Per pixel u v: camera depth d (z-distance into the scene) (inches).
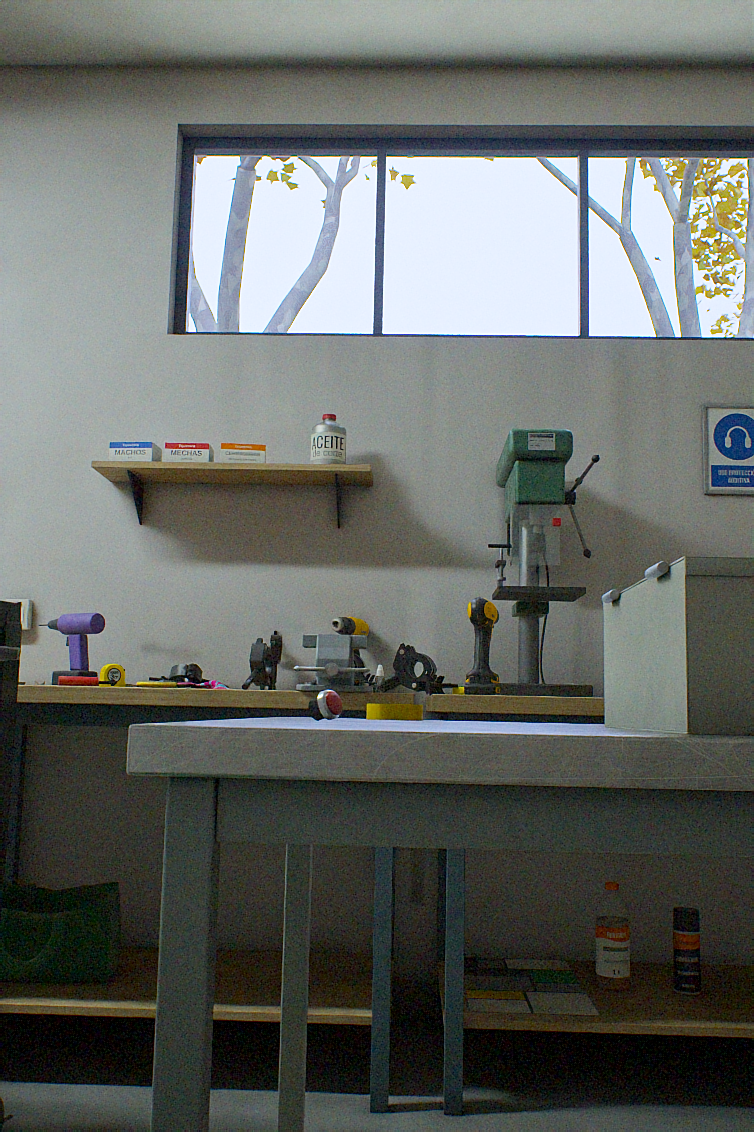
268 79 131.77
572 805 24.71
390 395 125.76
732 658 28.16
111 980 102.46
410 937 117.28
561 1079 98.07
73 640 113.61
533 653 113.37
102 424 126.42
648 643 32.64
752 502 122.64
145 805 120.16
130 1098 90.88
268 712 93.93
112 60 131.70
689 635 28.28
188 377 126.87
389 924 90.95
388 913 91.08
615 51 127.62
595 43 126.19
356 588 122.76
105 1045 104.83
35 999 95.31
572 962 114.27
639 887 117.22
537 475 107.07
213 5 120.92
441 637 121.67
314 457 119.49
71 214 130.18
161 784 120.43
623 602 36.56
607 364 125.42
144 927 118.34
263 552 123.68
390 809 24.83
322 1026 112.74
